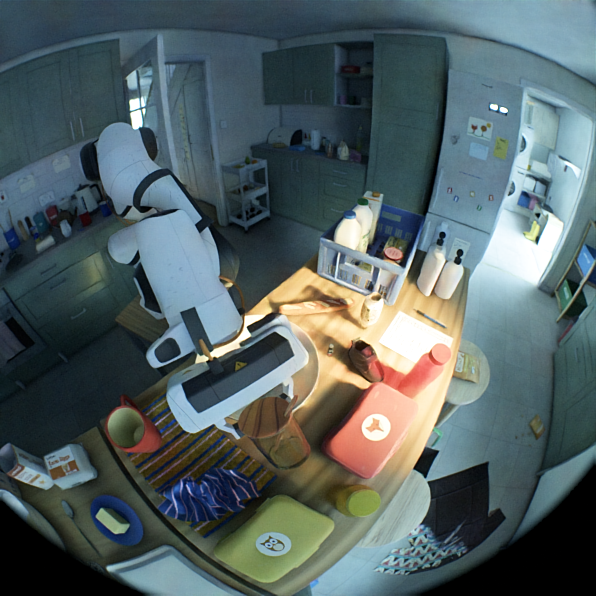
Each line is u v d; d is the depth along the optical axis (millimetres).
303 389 460
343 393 485
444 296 702
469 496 388
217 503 222
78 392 1020
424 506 264
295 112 2924
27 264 886
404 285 791
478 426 785
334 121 2641
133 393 1143
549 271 1454
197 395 182
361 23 1695
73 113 1062
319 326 673
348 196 2331
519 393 832
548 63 769
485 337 1349
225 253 377
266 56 2432
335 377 526
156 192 394
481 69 1331
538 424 523
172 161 1290
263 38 2354
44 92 825
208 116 2282
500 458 506
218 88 2226
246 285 2093
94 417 903
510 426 663
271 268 2287
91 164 416
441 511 384
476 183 1383
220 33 1930
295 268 2276
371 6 1239
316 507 242
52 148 1026
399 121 1681
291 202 2883
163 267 244
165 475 281
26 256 953
